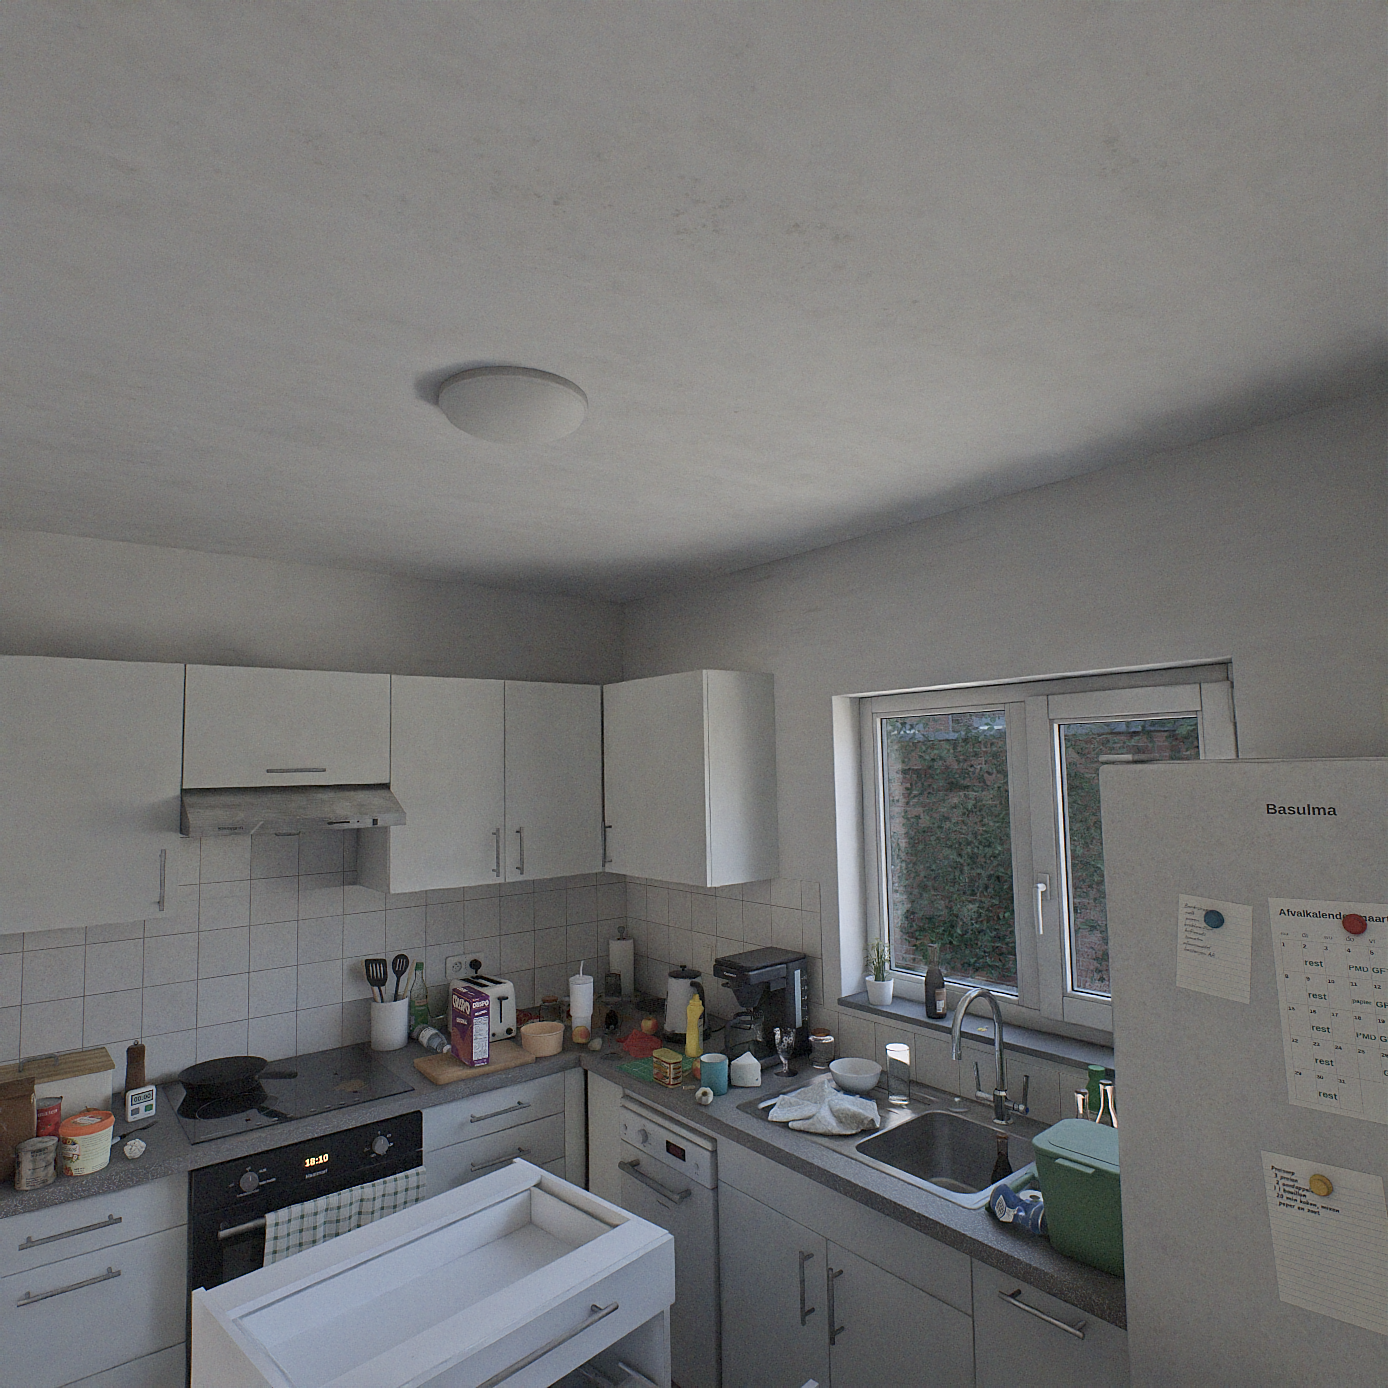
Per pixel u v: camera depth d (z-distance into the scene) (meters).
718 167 1.053
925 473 2.196
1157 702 2.161
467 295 1.329
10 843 2.190
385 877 2.819
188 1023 2.684
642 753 3.131
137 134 0.973
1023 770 2.461
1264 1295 1.255
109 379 1.579
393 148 1.008
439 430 1.857
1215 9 0.834
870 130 0.995
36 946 2.462
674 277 1.291
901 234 1.195
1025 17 0.843
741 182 1.081
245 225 1.143
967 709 2.616
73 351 1.470
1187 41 0.872
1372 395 1.745
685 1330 2.413
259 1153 2.245
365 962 2.893
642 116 0.967
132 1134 2.256
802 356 1.551
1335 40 0.871
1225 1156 1.304
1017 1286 1.663
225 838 2.791
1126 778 1.444
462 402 1.614
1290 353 1.565
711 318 1.413
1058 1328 1.596
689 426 1.864
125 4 0.805
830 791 2.857
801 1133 2.194
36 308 1.331
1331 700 1.783
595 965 3.621
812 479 2.228
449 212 1.128
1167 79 0.922
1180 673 2.140
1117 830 1.452
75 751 2.292
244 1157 2.223
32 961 2.454
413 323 1.408
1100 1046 2.245
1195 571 2.000
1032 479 2.257
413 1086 2.582
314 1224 2.237
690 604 3.477
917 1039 2.547
